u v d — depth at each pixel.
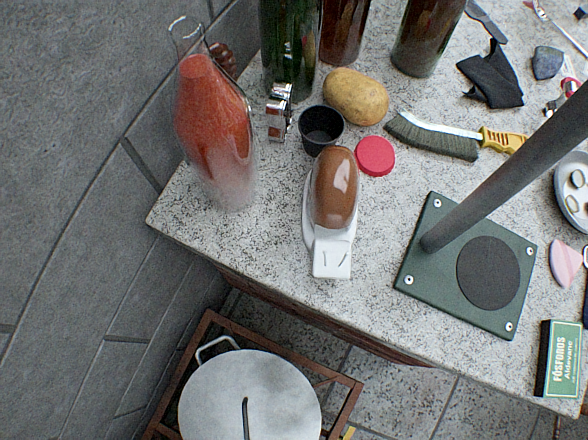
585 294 0.486
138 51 0.332
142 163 0.448
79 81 0.277
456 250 0.492
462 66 0.599
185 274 0.782
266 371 0.722
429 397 1.173
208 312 0.965
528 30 0.659
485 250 0.491
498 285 0.476
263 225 0.510
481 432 1.128
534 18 0.675
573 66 0.634
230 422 0.680
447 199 0.515
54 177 0.301
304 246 0.503
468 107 0.580
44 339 0.370
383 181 0.534
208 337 1.226
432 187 0.533
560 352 0.435
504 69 0.595
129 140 0.394
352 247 0.503
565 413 0.431
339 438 0.903
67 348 0.427
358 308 0.479
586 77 0.627
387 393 1.178
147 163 0.453
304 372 1.198
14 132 0.232
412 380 1.192
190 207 0.516
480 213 0.344
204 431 0.677
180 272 0.739
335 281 0.489
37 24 0.205
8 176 0.244
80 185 0.344
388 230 0.512
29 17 0.197
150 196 0.498
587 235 0.516
